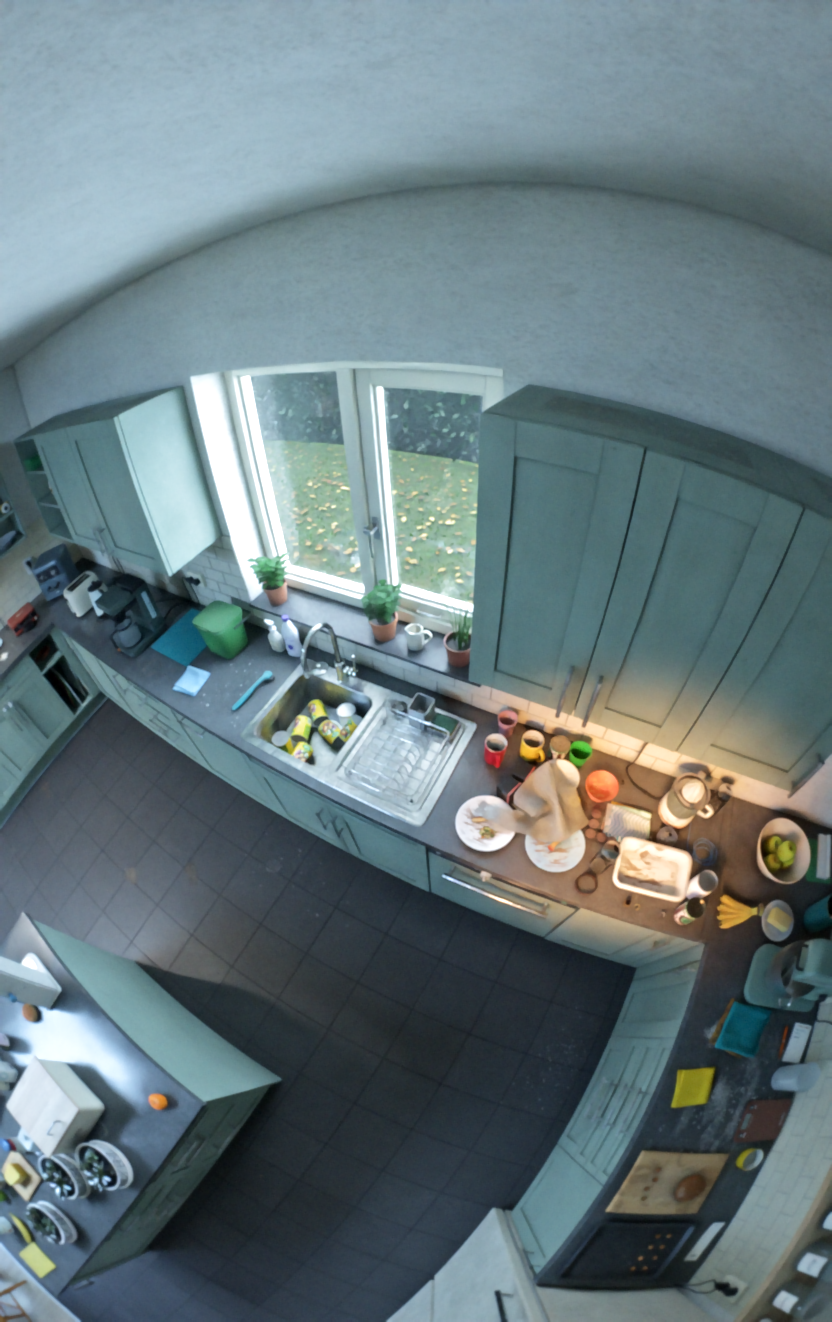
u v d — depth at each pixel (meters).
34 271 0.401
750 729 0.909
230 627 2.012
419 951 1.978
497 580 0.987
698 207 0.437
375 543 1.785
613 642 0.948
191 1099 0.807
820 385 0.572
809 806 1.334
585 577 0.875
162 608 2.418
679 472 0.639
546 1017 1.699
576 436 0.688
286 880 2.235
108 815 2.437
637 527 0.748
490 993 1.812
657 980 1.404
